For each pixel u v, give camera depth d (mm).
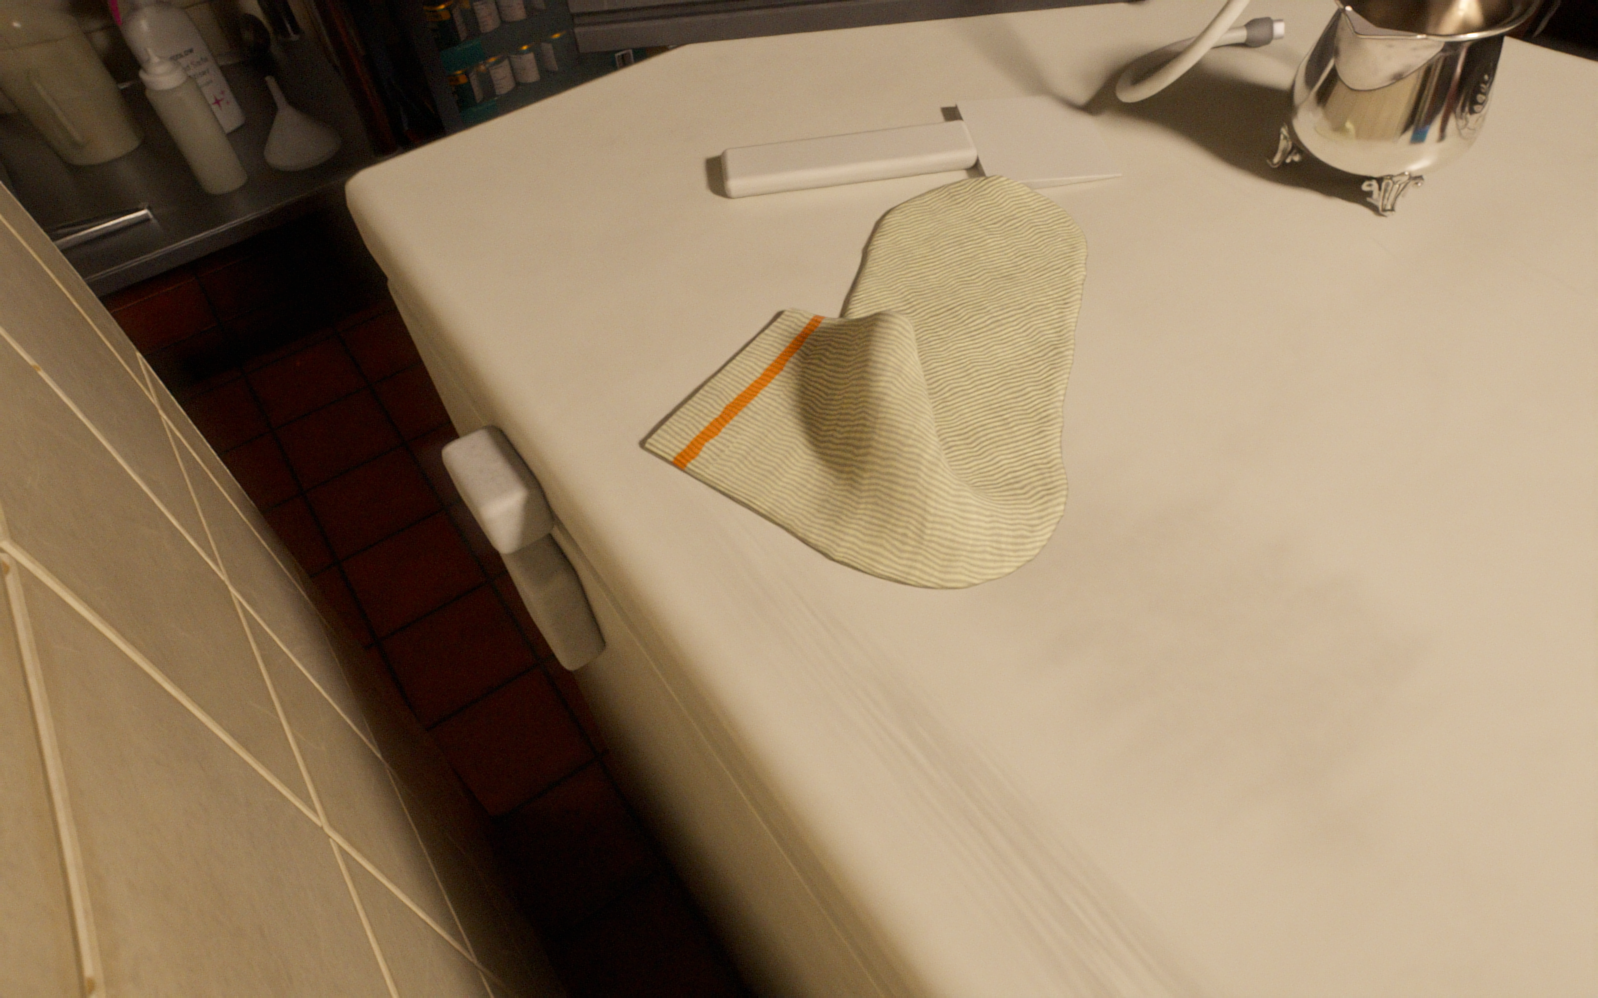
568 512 400
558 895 1132
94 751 249
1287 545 353
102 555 338
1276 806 296
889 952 287
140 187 1623
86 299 564
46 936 191
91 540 336
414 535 1471
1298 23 578
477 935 634
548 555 481
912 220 477
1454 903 276
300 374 1705
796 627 344
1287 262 447
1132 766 306
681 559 365
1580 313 416
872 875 292
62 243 1512
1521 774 297
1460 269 438
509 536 433
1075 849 291
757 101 559
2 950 179
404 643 1355
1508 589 337
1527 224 454
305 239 1948
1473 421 383
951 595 348
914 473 350
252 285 1867
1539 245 444
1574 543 347
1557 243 444
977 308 435
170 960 227
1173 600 342
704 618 348
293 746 452
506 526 428
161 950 226
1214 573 348
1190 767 305
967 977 272
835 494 370
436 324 472
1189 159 500
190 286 1877
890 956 287
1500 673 318
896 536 352
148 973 216
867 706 324
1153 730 313
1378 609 335
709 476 384
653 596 359
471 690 1304
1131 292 441
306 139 1619
